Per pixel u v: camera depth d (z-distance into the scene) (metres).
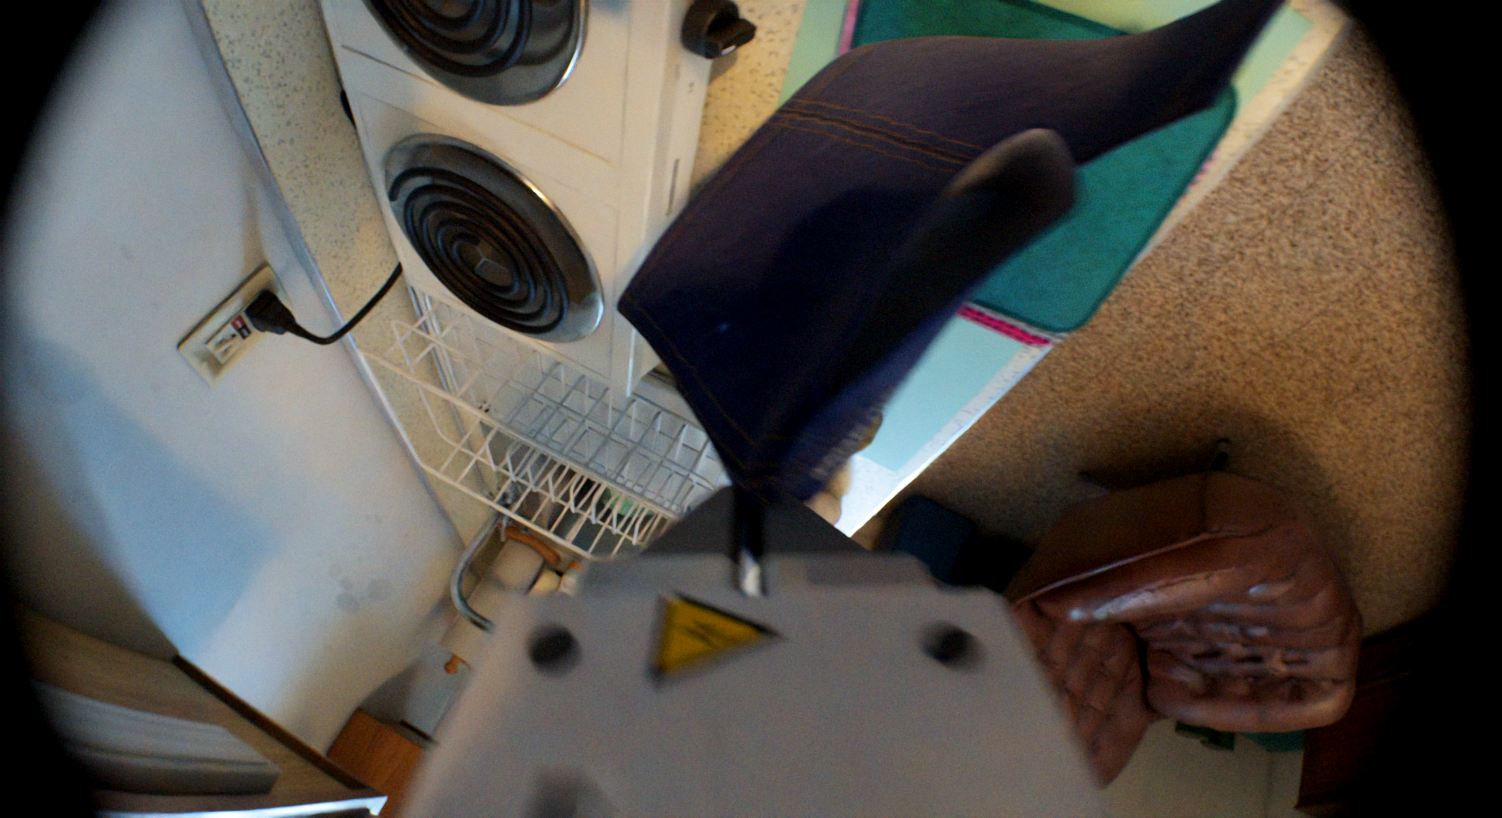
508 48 0.330
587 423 0.791
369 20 0.376
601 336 0.548
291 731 1.045
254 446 0.678
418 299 0.759
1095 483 1.832
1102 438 1.734
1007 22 0.288
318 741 1.169
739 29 0.319
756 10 0.347
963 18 0.296
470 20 0.324
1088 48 0.235
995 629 0.084
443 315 0.786
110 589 0.552
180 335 0.522
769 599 0.091
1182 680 1.657
